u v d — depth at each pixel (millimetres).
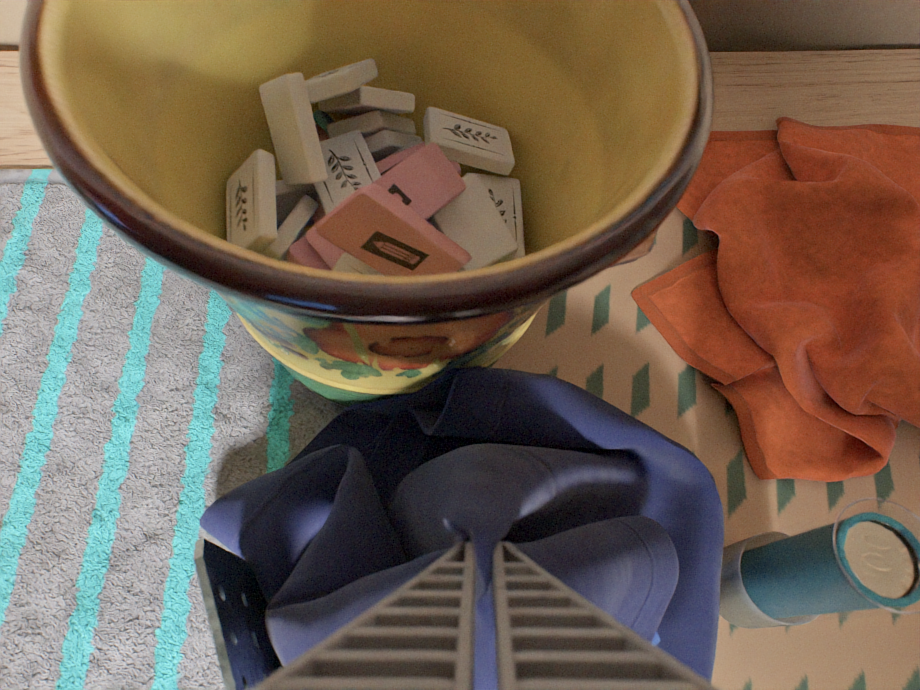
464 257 221
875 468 268
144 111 191
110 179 136
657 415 288
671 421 287
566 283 141
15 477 256
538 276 137
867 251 304
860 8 407
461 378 216
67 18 160
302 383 269
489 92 260
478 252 241
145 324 290
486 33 244
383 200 188
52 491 254
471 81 261
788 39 424
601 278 320
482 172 288
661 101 182
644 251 199
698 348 302
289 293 129
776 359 283
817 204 297
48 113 142
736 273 307
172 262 132
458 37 250
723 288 310
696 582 236
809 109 382
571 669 92
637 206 148
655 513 262
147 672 228
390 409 253
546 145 251
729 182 322
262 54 237
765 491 275
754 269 306
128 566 244
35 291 295
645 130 187
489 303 135
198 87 219
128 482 258
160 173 193
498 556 139
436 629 103
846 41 429
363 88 232
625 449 270
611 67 210
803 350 292
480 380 220
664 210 151
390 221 192
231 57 227
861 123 379
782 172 345
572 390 242
